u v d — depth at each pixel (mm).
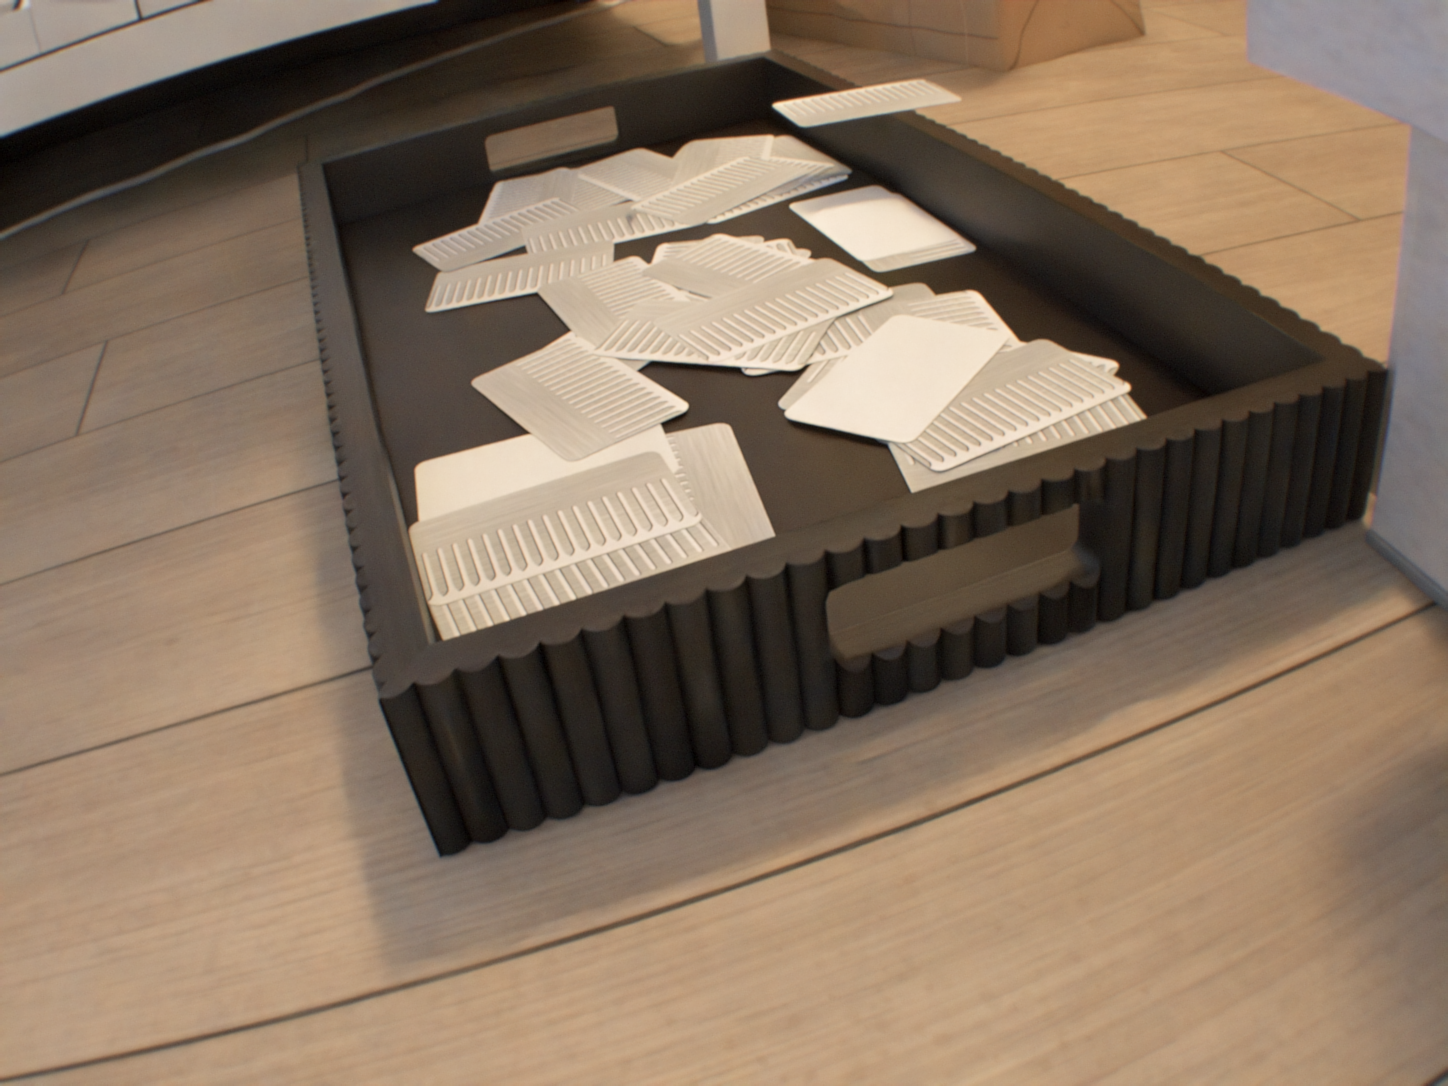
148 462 517
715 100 737
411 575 316
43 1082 254
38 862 319
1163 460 324
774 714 321
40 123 1197
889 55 924
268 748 351
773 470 411
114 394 587
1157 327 436
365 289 602
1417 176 311
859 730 329
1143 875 274
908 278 524
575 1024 263
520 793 304
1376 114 723
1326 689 313
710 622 301
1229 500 341
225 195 866
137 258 777
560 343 509
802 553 302
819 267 534
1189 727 311
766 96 746
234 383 571
